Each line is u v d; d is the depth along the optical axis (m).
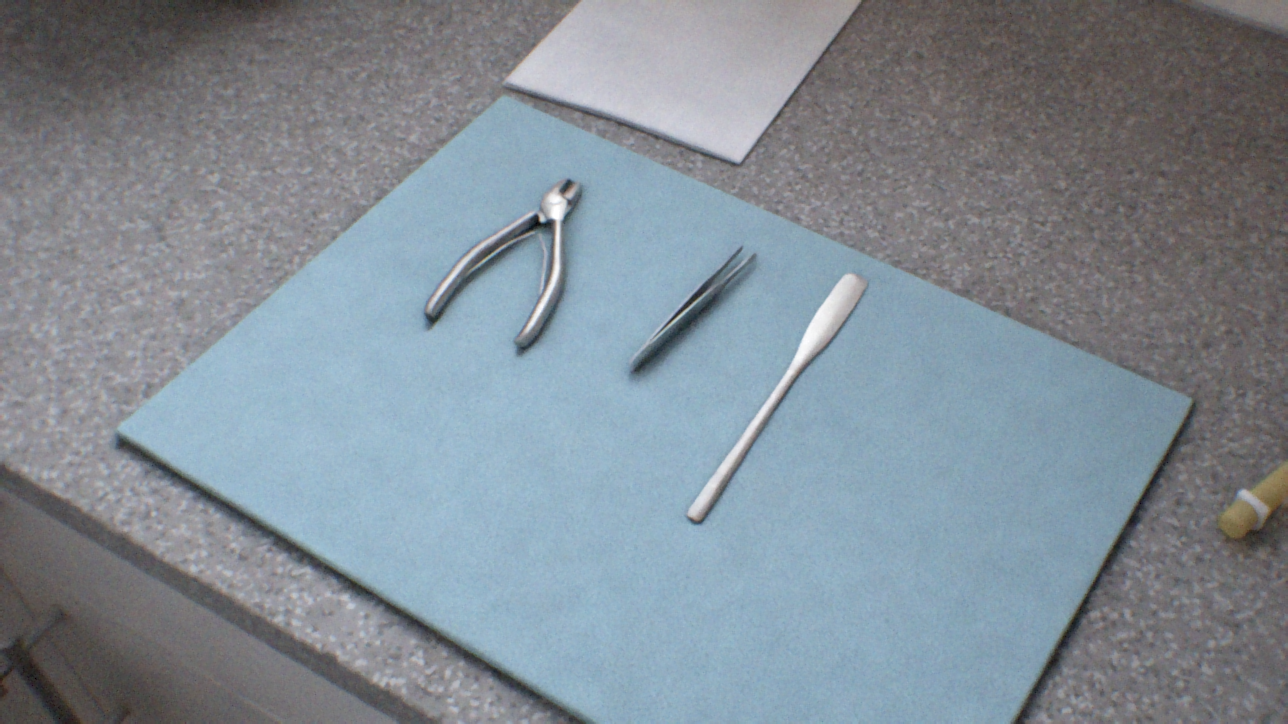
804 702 0.561
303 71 0.815
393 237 0.723
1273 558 0.612
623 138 0.781
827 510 0.619
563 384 0.663
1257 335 0.693
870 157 0.772
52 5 0.853
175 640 0.777
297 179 0.758
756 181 0.760
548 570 0.599
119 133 0.780
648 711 0.559
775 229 0.728
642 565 0.601
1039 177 0.763
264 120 0.788
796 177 0.762
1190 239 0.734
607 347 0.677
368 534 0.610
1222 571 0.608
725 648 0.576
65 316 0.695
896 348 0.678
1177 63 0.825
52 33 0.836
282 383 0.662
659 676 0.568
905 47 0.833
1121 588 0.602
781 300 0.697
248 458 0.635
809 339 0.679
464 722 0.562
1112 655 0.582
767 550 0.606
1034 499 0.623
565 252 0.717
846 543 0.608
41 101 0.797
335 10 0.851
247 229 0.734
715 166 0.767
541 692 0.565
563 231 0.718
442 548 0.606
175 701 0.882
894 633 0.581
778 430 0.647
